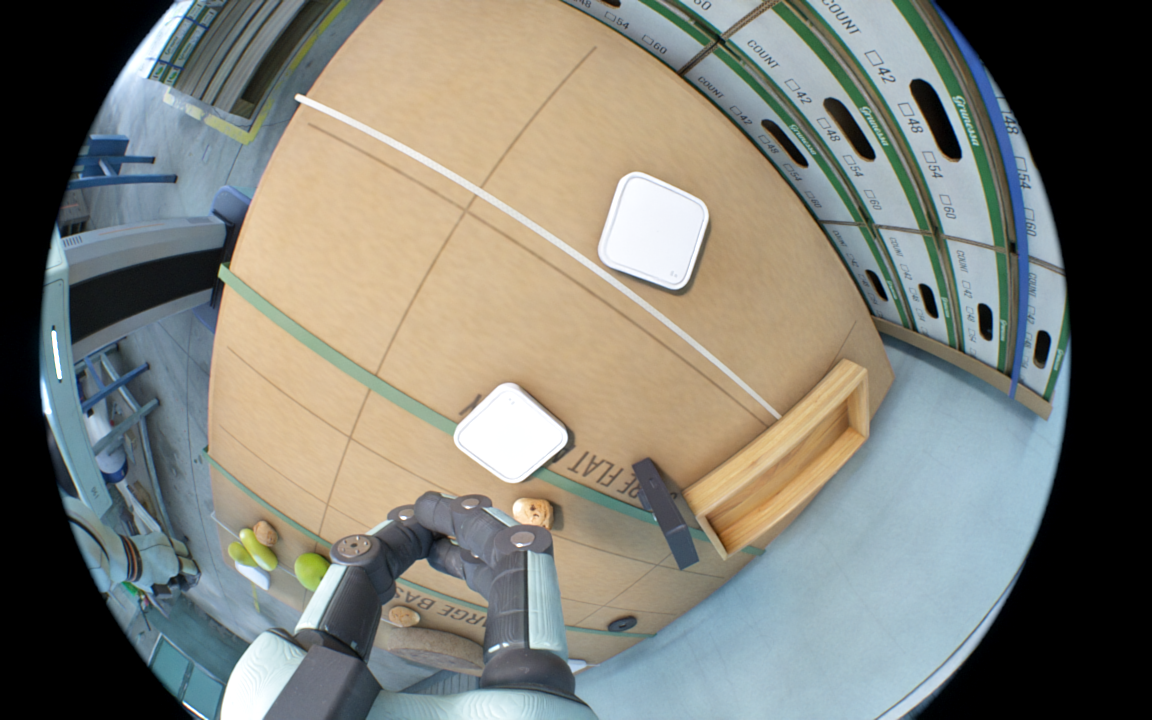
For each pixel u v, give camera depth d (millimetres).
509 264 292
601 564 435
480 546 124
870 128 173
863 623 256
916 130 122
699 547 454
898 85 102
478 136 252
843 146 227
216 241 609
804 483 398
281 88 712
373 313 291
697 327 329
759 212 296
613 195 281
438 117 241
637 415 354
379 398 318
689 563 287
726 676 401
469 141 252
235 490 341
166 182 635
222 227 620
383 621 466
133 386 935
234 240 669
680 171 278
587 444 359
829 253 318
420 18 198
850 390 326
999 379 167
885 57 90
